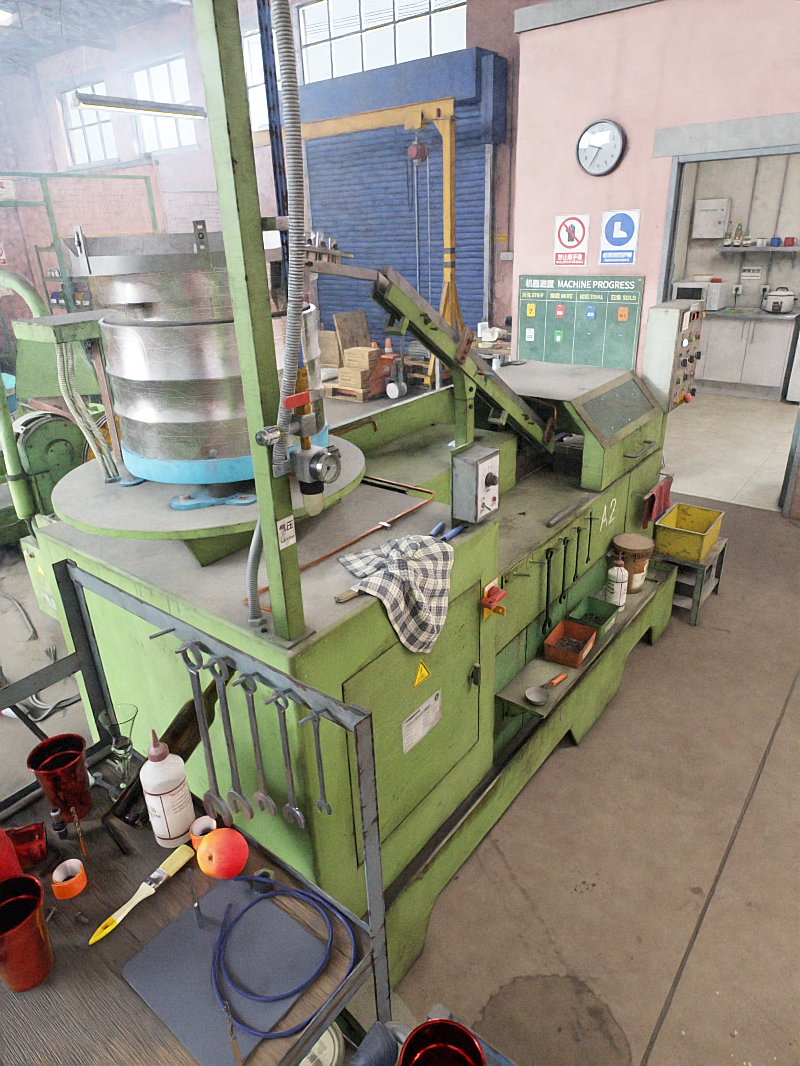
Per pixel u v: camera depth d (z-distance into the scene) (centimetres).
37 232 840.5
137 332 131.8
